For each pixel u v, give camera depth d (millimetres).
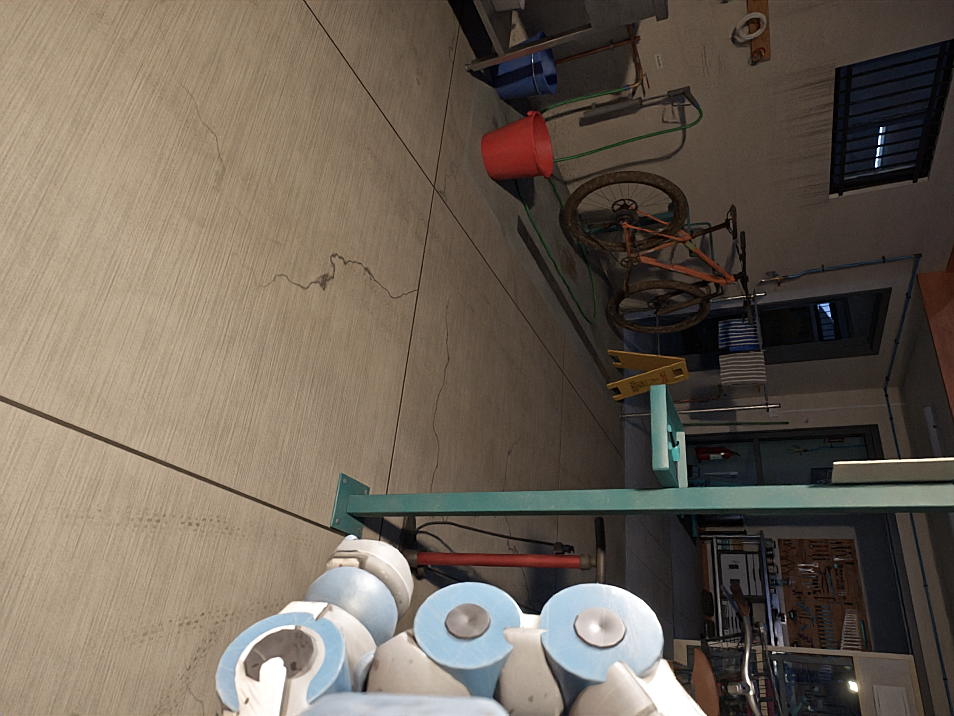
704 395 7305
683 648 6453
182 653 1282
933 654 5626
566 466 3792
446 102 2760
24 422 1056
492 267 3046
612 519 4693
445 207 2637
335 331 1861
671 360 4878
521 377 3249
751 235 4778
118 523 1188
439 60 2740
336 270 1897
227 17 1592
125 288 1253
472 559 1939
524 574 3002
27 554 1039
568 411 3953
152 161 1342
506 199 3316
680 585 7332
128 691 1171
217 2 1566
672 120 3904
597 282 5057
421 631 125
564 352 4010
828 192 4316
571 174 4390
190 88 1458
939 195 4246
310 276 1782
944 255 4775
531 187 3733
